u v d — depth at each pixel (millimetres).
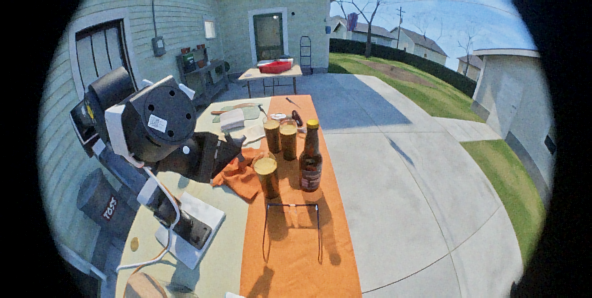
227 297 217
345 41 10596
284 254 319
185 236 312
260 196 452
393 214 1088
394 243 894
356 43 10656
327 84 3692
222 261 294
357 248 917
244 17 3377
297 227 376
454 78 5998
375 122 2233
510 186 796
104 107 69
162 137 93
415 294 534
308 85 3618
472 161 1426
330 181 491
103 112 70
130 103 68
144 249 259
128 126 81
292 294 242
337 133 2011
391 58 11276
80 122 81
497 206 731
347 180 1411
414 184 1297
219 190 467
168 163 152
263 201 439
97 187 482
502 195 768
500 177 1006
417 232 916
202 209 394
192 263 265
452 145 1751
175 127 107
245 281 261
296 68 1931
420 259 735
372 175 1438
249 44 3959
